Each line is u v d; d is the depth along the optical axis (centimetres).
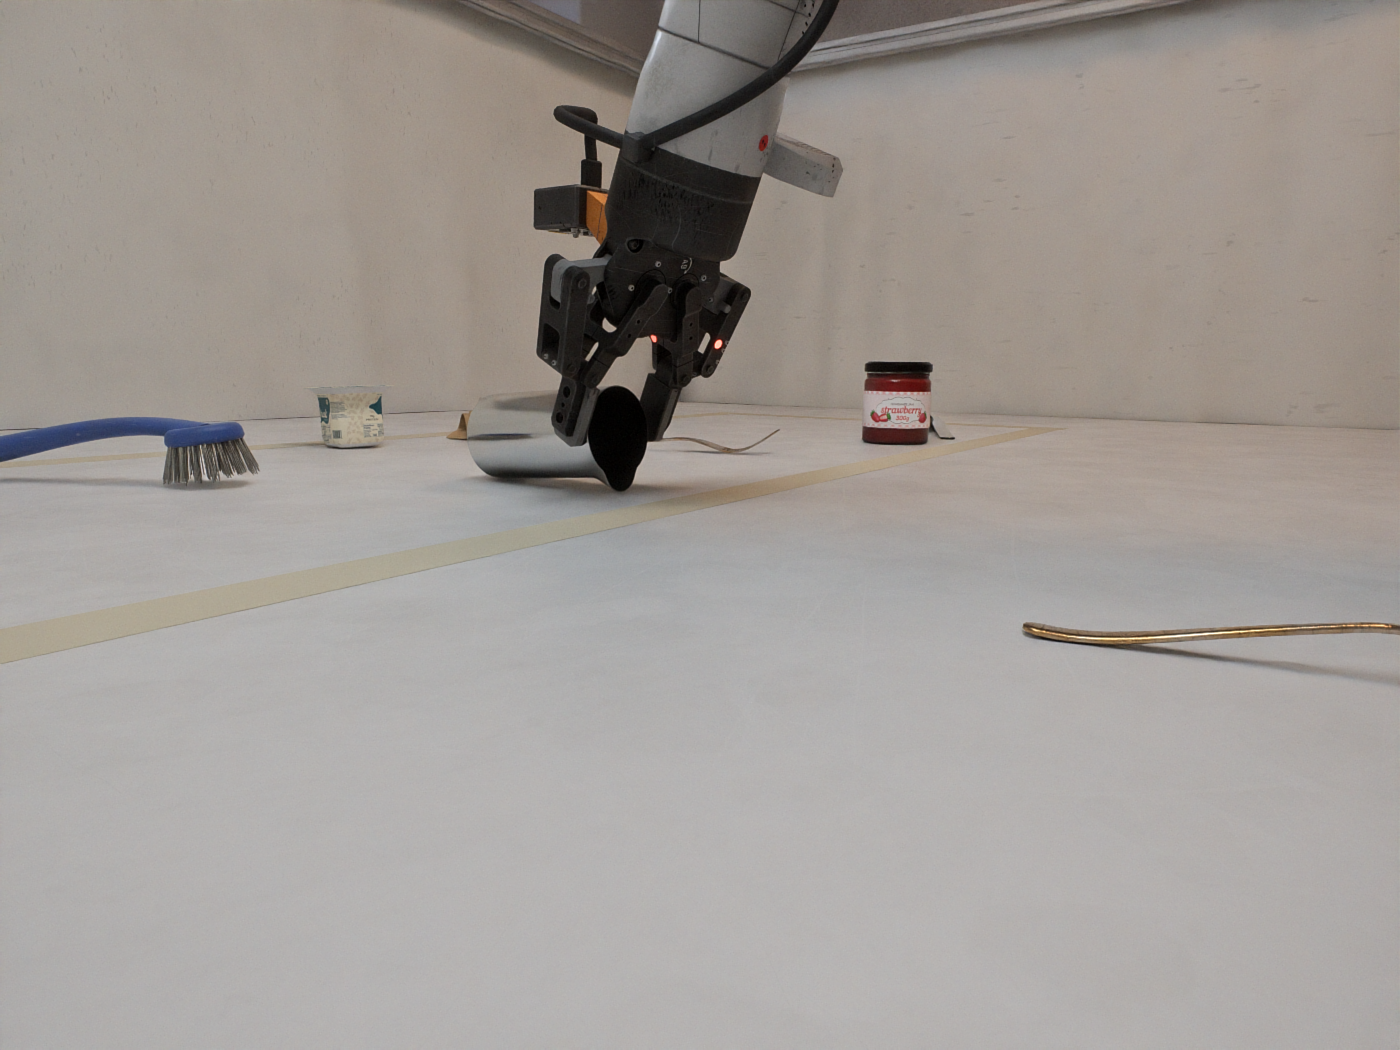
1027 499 57.5
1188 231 136.6
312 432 98.8
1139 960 13.1
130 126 102.0
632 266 50.9
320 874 15.0
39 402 98.1
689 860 15.5
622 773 18.7
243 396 115.3
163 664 24.9
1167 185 137.3
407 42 130.1
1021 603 32.4
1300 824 17.1
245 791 17.8
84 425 57.4
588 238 164.4
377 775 18.5
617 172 50.3
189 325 108.8
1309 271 129.4
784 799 17.7
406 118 131.2
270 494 55.0
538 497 55.4
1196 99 134.3
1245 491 62.5
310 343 122.1
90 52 98.3
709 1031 11.6
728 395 181.0
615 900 14.3
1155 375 141.3
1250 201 132.3
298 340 120.8
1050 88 144.2
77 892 14.5
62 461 69.4
